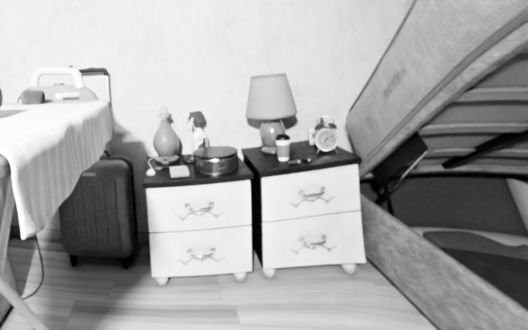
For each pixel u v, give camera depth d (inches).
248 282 45.49
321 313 37.52
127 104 67.53
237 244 45.31
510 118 33.37
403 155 37.40
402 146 37.57
